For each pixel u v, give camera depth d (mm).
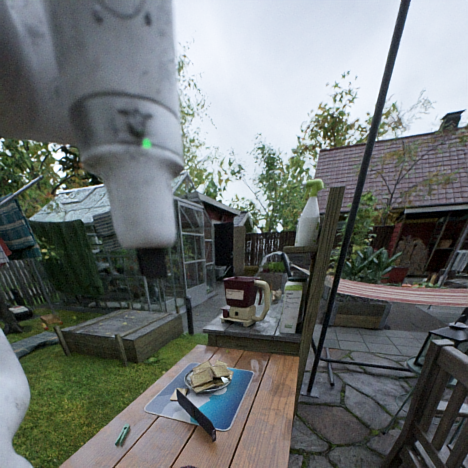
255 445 538
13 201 1704
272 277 5623
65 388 2192
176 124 151
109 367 2629
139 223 161
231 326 1129
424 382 841
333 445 1502
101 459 516
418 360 1397
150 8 118
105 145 139
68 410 1933
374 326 3506
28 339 3541
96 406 1972
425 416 867
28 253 1953
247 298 1044
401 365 2449
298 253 9891
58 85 167
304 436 1591
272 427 590
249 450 526
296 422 1719
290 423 601
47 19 120
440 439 780
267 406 668
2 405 251
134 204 156
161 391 751
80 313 4993
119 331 2771
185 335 3462
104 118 132
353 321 3577
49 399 2059
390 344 2964
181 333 3527
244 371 854
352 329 3525
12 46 126
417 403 889
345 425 1672
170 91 140
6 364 283
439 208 7149
